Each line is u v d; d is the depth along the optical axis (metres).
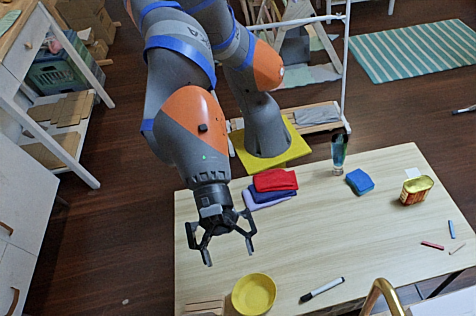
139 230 1.778
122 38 3.133
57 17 2.449
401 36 3.076
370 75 2.670
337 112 2.209
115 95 2.558
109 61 2.813
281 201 0.973
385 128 2.277
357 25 3.239
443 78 2.647
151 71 0.557
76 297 1.548
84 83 2.338
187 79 0.586
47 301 1.537
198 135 0.526
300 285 0.814
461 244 0.870
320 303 0.785
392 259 0.855
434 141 2.188
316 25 2.277
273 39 3.065
